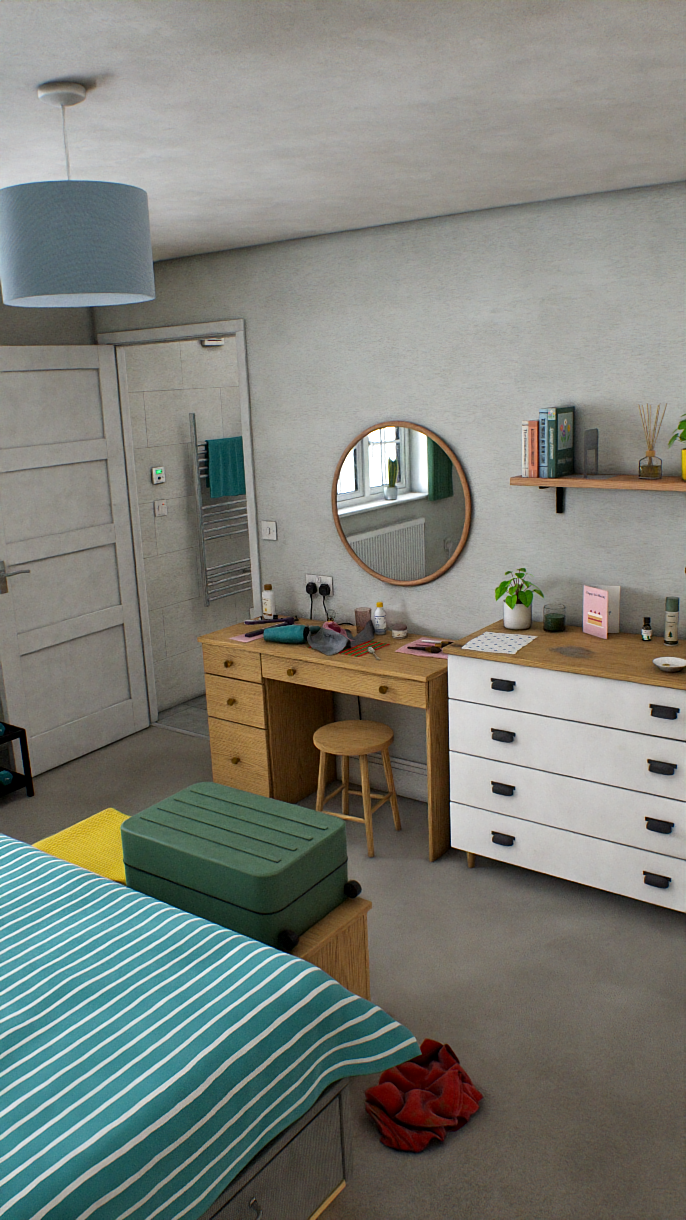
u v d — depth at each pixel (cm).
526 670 321.6
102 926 220.7
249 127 218.2
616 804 312.0
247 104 199.7
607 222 320.3
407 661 364.7
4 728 435.2
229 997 192.9
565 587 359.0
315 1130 200.4
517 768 332.0
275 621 417.7
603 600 337.0
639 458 331.6
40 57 163.7
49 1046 179.6
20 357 433.6
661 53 176.1
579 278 330.4
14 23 147.3
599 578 350.1
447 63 178.4
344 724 389.7
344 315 391.9
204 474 546.2
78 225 174.4
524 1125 234.4
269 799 269.2
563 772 321.4
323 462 414.6
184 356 536.3
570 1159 223.0
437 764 360.9
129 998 193.2
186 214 327.3
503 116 218.0
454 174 281.1
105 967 204.3
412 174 278.8
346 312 391.0
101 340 480.5
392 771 426.3
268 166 259.7
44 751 467.3
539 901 335.6
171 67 173.3
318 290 396.9
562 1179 217.4
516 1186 216.2
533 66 181.9
